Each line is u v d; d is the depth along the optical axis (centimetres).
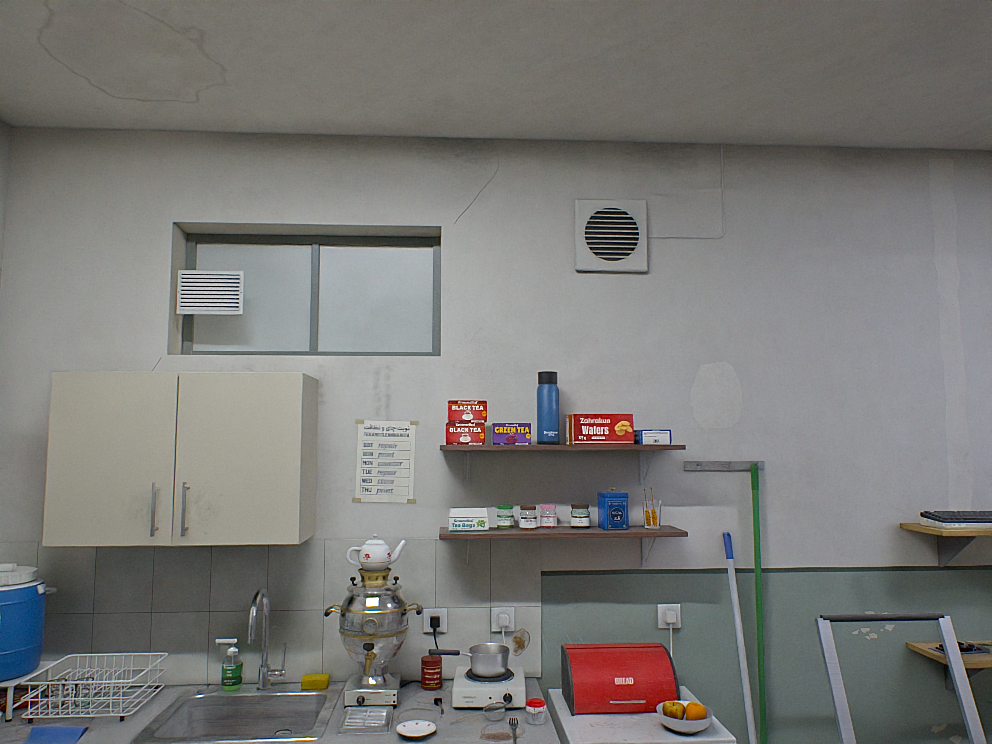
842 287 284.2
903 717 270.0
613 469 272.0
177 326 276.0
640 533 250.3
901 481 278.4
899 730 269.5
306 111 257.8
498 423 257.6
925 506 278.0
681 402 276.0
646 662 244.1
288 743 205.6
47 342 263.7
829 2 194.4
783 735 266.7
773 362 279.7
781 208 285.7
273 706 245.0
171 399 235.8
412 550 264.0
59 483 231.3
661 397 275.7
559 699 249.1
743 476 274.8
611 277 278.9
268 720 244.2
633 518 270.8
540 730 214.6
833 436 278.4
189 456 234.5
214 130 273.4
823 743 267.3
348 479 265.7
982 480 280.4
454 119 264.4
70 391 234.1
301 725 244.6
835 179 288.2
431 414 269.8
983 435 282.1
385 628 232.2
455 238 276.6
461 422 254.2
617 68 228.5
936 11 198.6
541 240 278.6
